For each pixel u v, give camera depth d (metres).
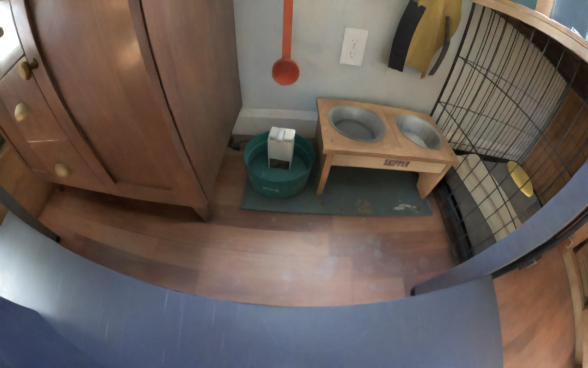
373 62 0.529
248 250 0.484
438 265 0.441
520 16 0.151
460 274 0.257
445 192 0.551
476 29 0.343
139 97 0.208
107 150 0.296
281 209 0.554
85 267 0.206
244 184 0.615
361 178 0.636
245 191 0.587
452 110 0.603
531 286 0.307
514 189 0.540
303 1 0.417
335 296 0.413
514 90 0.436
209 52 0.340
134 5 0.128
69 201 0.522
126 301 0.190
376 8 0.404
